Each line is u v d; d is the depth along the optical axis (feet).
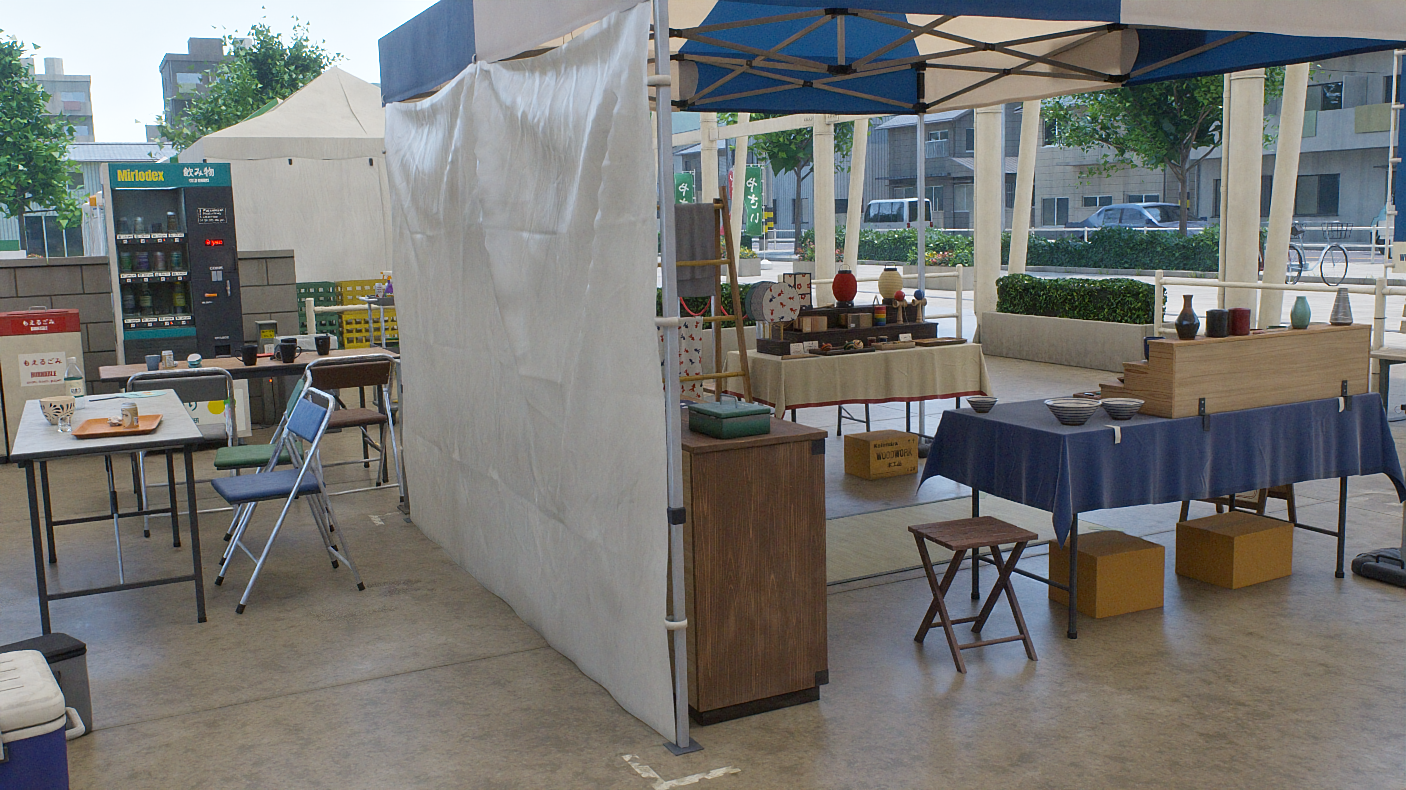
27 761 8.995
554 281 12.552
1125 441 13.309
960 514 19.120
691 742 11.089
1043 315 37.820
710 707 11.418
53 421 15.463
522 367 13.386
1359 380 15.009
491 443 15.143
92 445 13.891
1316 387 14.677
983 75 21.677
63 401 15.421
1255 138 32.337
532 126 12.728
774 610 11.613
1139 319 34.415
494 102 13.956
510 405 14.048
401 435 20.330
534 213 13.016
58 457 14.019
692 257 20.662
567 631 13.191
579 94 11.671
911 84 23.162
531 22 12.750
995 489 13.933
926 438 24.374
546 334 12.847
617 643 11.886
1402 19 14.083
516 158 13.453
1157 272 33.447
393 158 17.926
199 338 26.081
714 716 11.506
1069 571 13.459
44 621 14.131
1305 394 14.604
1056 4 11.870
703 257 20.761
